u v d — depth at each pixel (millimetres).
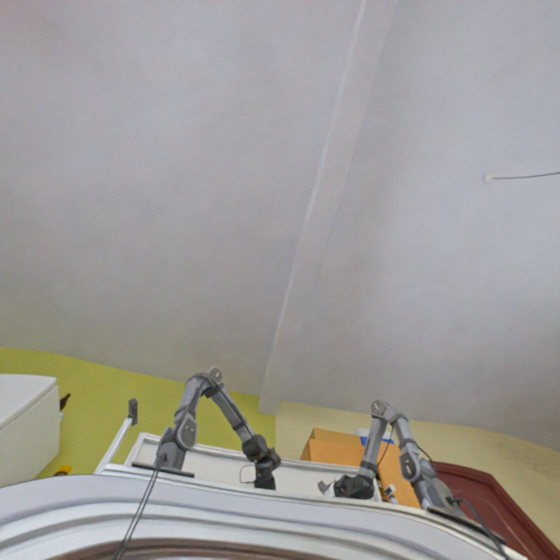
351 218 2190
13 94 1898
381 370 2707
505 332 2577
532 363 2707
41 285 2368
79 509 528
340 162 1851
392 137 1981
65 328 2524
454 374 2742
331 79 1844
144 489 554
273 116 1933
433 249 2282
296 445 2380
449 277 2370
